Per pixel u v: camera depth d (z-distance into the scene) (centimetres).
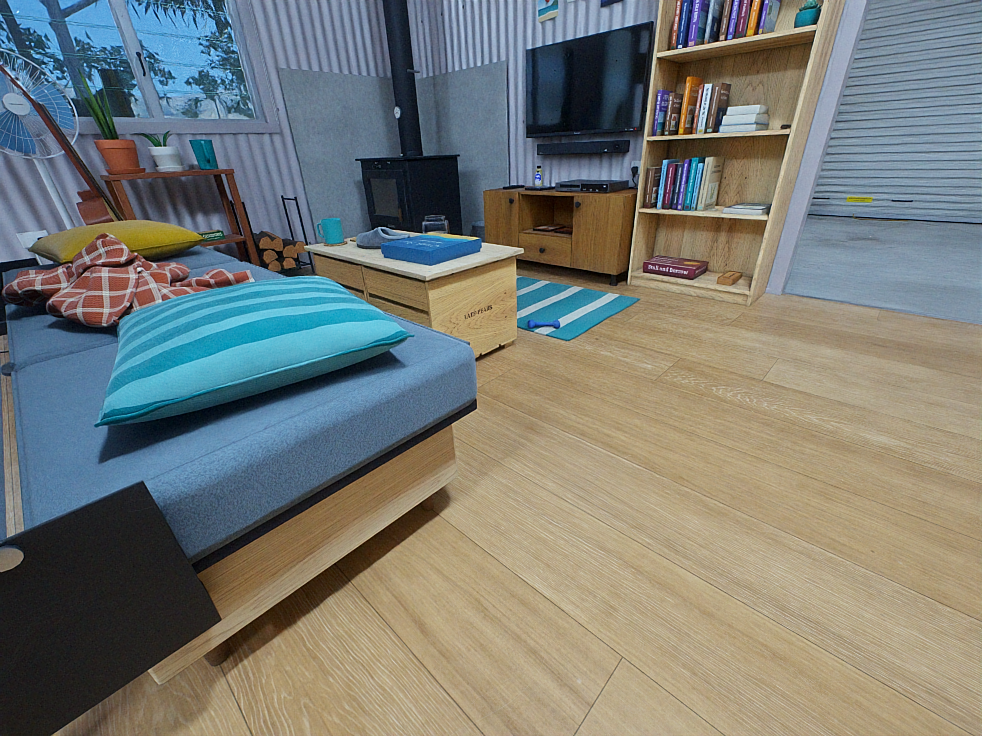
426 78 330.0
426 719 62.3
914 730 59.0
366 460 67.9
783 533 89.2
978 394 133.1
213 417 58.7
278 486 57.6
